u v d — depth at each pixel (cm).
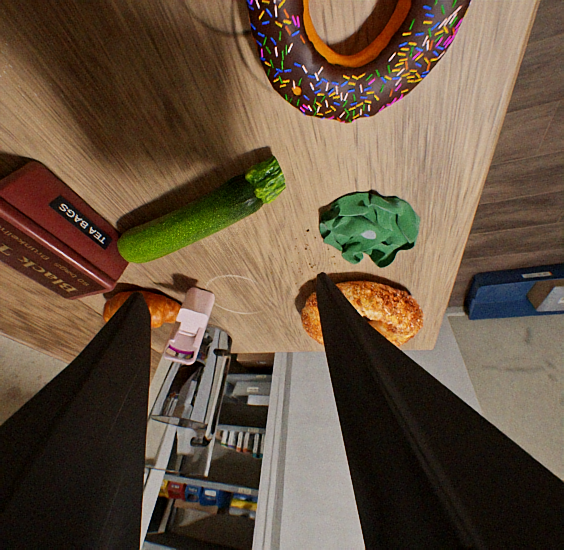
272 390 155.9
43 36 16.1
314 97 14.0
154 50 16.0
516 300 162.7
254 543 114.7
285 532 110.4
